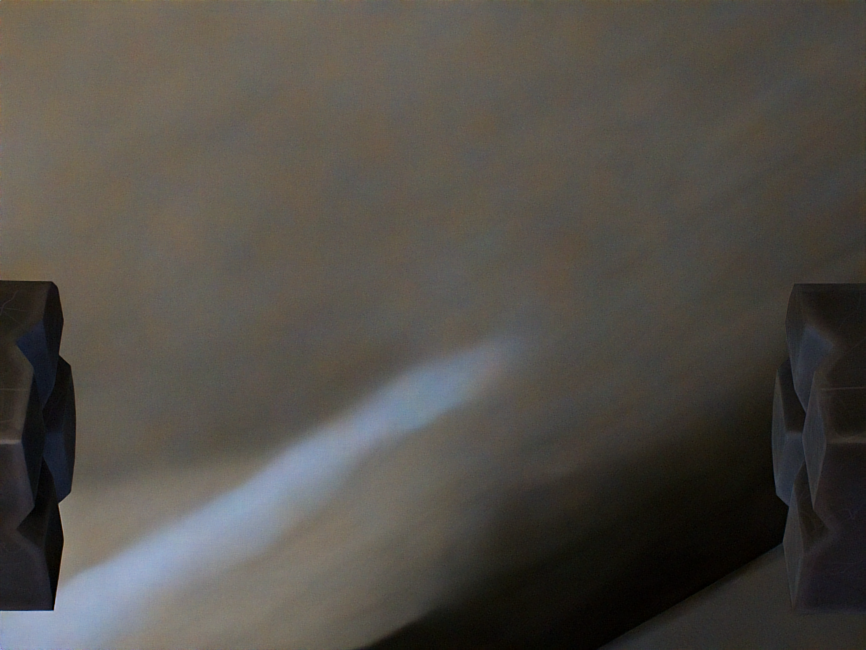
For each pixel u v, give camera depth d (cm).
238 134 20.9
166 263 22.5
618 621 52.6
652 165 27.4
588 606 49.1
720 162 28.6
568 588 46.3
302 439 29.4
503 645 47.9
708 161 28.4
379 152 22.9
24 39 17.5
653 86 25.2
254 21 19.2
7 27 17.2
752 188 30.2
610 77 24.4
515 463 35.8
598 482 39.8
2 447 14.1
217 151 21.0
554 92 23.9
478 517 37.5
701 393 38.2
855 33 27.2
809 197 31.9
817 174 31.2
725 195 29.9
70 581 29.4
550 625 48.7
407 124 22.7
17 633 30.1
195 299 23.7
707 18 24.4
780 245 33.2
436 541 37.4
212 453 28.0
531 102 23.9
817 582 15.0
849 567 14.9
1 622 29.4
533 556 42.1
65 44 17.9
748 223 31.4
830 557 14.8
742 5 24.6
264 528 31.8
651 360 34.8
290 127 21.4
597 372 33.8
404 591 39.2
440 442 32.7
